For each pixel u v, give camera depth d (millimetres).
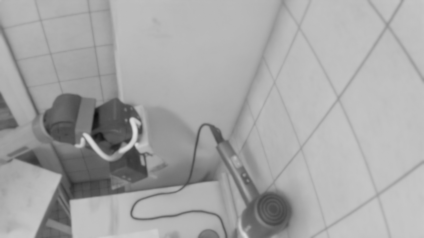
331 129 452
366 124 365
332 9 376
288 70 552
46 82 1183
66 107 552
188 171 1141
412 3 228
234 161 630
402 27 256
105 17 950
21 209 1025
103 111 577
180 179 1195
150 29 554
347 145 417
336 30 382
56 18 920
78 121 548
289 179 622
